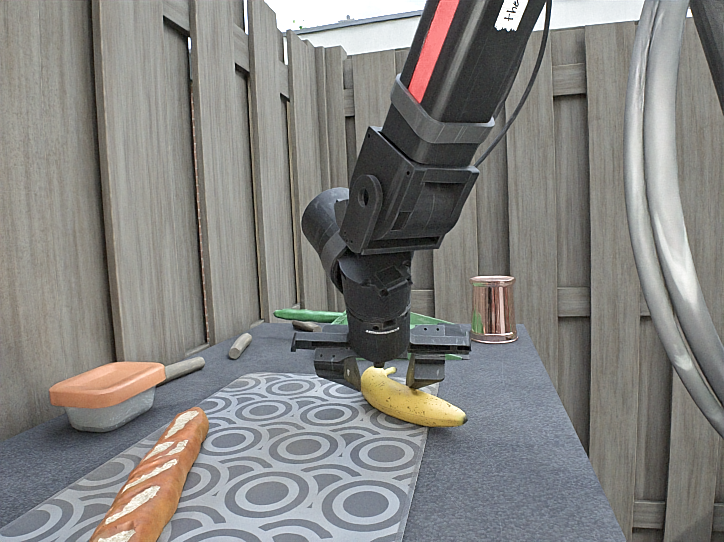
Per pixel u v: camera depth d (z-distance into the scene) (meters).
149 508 0.281
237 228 0.964
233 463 0.386
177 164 0.820
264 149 1.097
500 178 1.441
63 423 0.488
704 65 1.243
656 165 0.092
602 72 1.312
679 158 1.282
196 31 0.828
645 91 0.096
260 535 0.289
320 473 0.365
